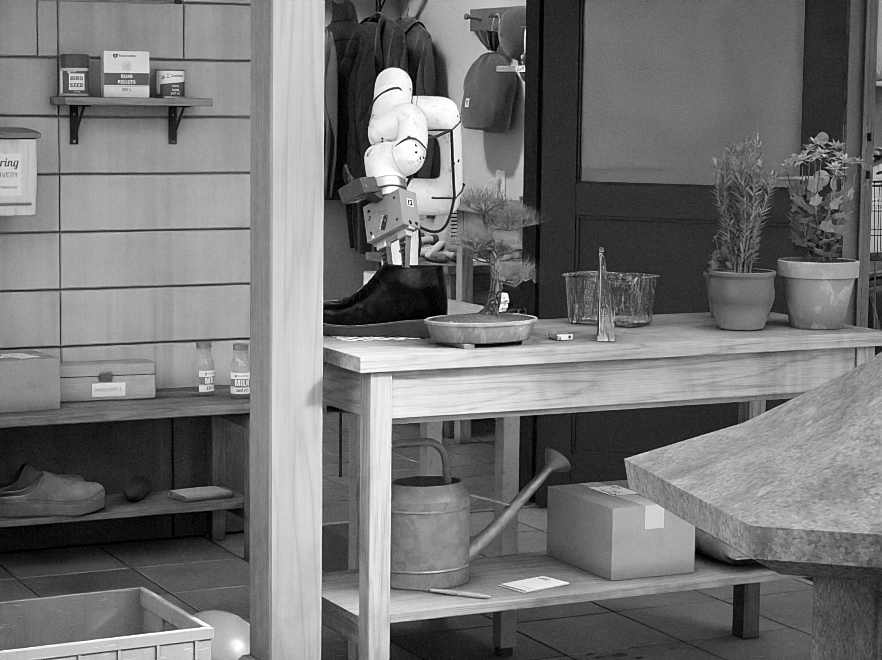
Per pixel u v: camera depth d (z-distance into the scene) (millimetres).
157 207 5666
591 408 4114
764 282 4325
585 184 6106
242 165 5762
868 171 6128
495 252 4051
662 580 4291
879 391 1802
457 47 8161
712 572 4369
